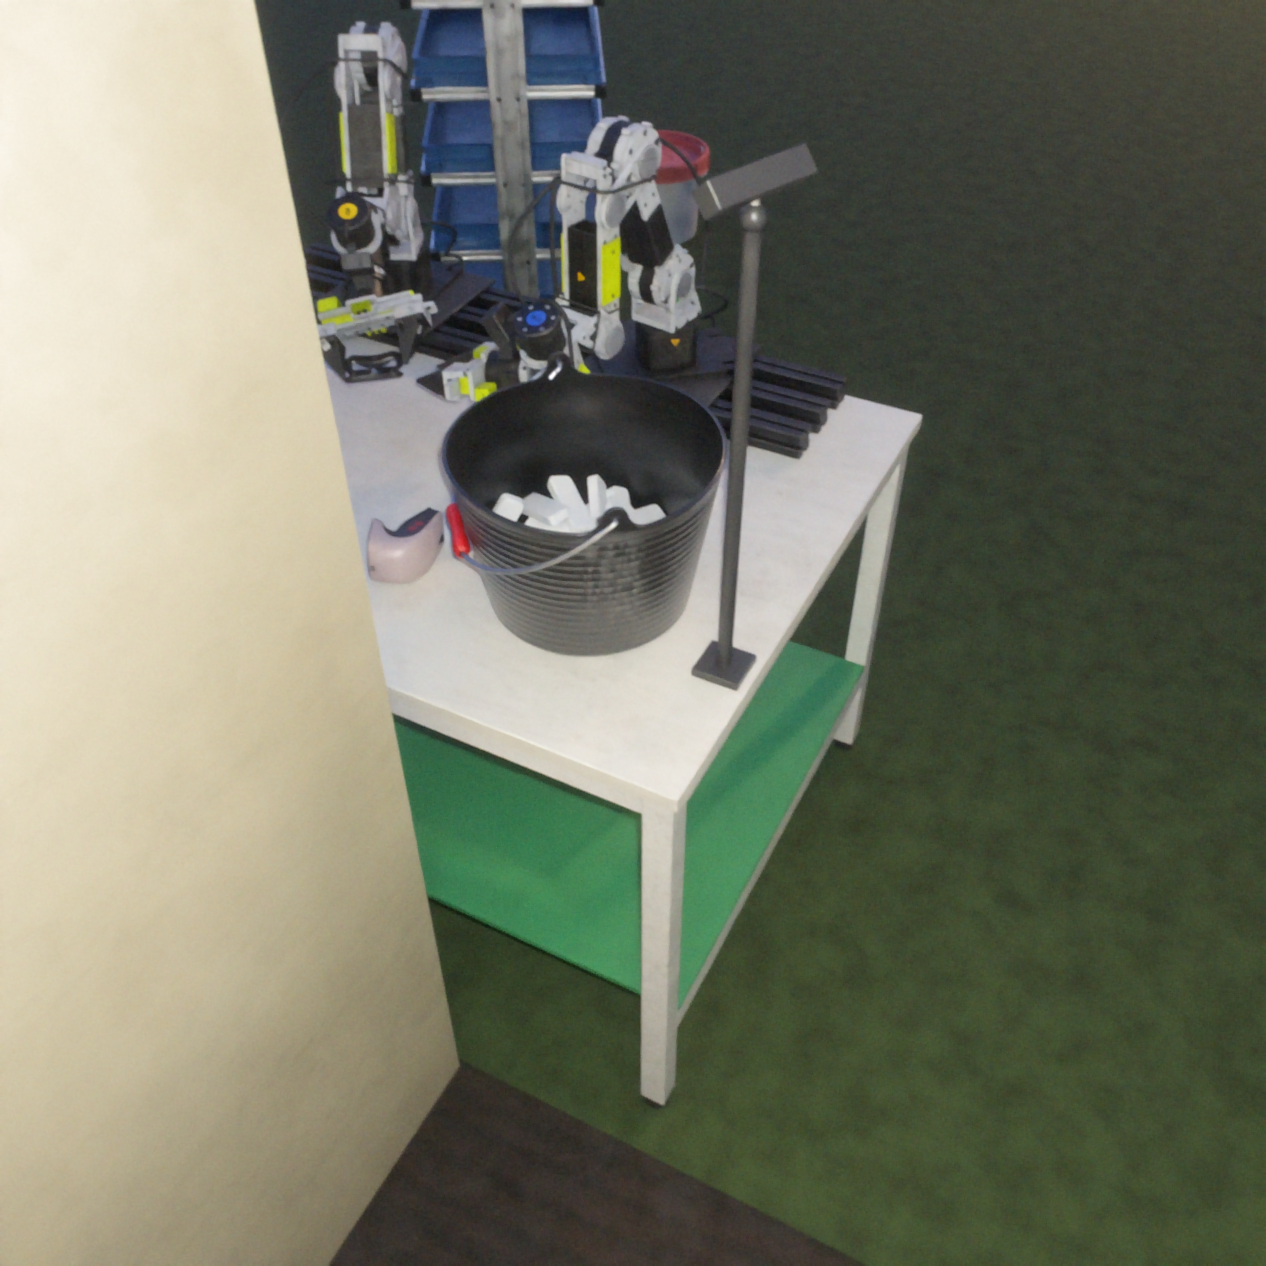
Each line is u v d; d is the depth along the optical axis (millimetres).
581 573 1348
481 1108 1823
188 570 985
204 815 1104
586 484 1623
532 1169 1756
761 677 1482
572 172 1564
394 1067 1652
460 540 1427
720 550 1636
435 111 2890
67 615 885
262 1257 1475
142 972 1093
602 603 1391
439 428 1855
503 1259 1665
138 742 995
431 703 1424
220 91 863
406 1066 1688
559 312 1617
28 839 919
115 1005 1073
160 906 1087
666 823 1367
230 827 1145
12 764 882
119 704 962
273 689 1139
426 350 2008
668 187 3831
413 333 1756
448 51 2820
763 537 1657
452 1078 1858
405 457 1798
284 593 1109
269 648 1114
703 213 1048
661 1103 1799
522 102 2610
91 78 768
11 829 900
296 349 1021
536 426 1562
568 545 1313
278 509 1064
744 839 1901
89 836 977
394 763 1391
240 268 934
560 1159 1766
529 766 1426
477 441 1503
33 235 765
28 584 845
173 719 1025
